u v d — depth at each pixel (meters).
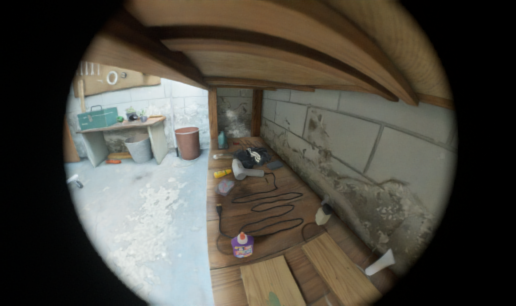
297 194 0.605
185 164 1.058
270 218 0.466
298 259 0.306
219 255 0.306
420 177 0.197
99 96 0.728
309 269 0.271
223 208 0.494
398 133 0.262
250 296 0.193
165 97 1.053
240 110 1.384
